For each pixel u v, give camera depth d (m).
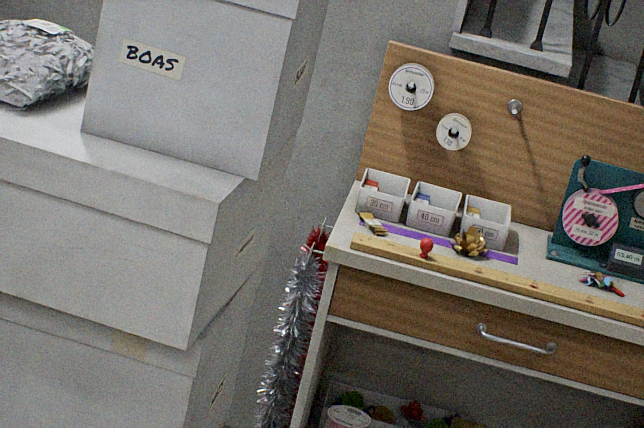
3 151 2.100
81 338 2.205
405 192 3.013
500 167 3.123
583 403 3.259
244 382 3.409
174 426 2.221
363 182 3.041
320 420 3.200
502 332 2.846
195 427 2.321
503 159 3.117
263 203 2.348
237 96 2.126
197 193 2.063
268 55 2.101
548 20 3.398
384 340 3.280
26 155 2.093
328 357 3.311
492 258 2.939
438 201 3.093
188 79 2.131
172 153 2.167
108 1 2.118
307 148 3.224
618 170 3.005
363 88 3.168
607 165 3.005
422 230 2.993
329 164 3.228
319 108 3.194
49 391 2.244
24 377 2.246
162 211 2.071
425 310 2.855
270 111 2.123
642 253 2.994
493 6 3.103
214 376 2.361
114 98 2.158
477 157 3.124
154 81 2.140
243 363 3.395
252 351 3.383
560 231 3.059
